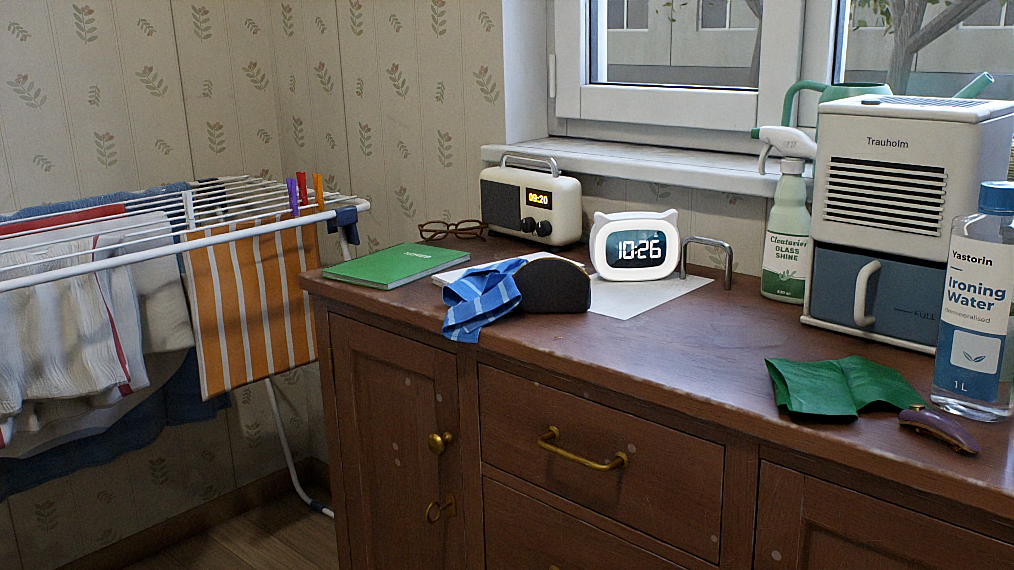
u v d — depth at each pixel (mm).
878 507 868
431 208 1905
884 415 907
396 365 1368
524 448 1207
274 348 1809
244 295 1734
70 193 1901
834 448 866
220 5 2070
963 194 979
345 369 1468
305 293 1838
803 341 1111
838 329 1124
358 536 1568
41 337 1442
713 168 1398
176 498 2227
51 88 1835
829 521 909
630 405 1056
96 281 1482
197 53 2051
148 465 2154
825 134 1073
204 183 2006
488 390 1230
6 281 1299
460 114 1775
